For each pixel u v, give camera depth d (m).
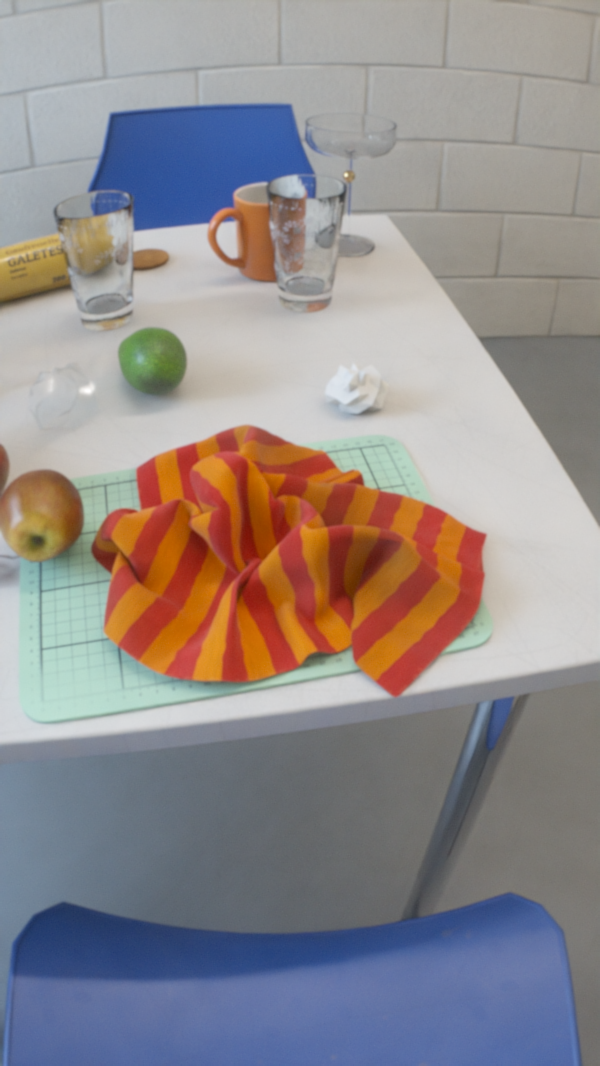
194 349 0.731
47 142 1.574
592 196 1.891
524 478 0.602
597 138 1.762
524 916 0.610
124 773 1.226
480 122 1.708
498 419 0.657
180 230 0.951
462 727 1.294
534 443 0.635
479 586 0.500
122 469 0.605
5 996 0.950
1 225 1.699
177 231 0.949
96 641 0.483
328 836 1.156
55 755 0.448
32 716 0.442
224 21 1.441
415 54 1.559
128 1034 0.543
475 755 0.657
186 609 0.499
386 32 1.511
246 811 1.185
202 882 1.099
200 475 0.513
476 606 0.491
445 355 0.729
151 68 1.496
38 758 0.448
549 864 1.113
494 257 2.002
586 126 1.735
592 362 2.132
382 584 0.495
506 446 0.630
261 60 1.527
